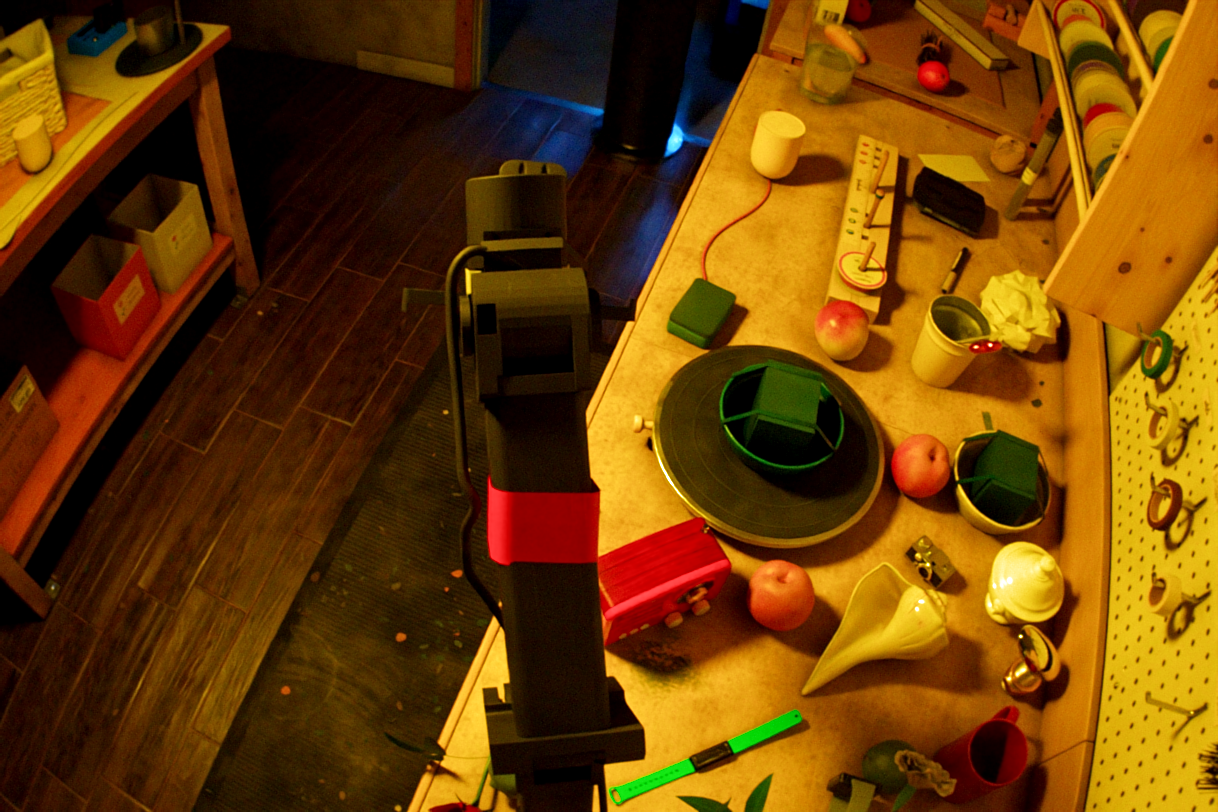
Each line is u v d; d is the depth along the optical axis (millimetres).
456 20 2747
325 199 2591
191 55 1584
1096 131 986
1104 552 948
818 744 904
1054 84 1569
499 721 480
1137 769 651
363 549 1934
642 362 1185
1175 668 662
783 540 1005
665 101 2682
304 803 1569
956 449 1164
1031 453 1066
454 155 2770
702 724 907
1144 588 788
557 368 468
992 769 880
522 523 448
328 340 2271
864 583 971
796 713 909
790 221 1394
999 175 1581
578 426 459
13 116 1280
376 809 1590
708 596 972
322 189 2617
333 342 2269
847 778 820
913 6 2013
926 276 1363
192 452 2017
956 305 1197
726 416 1074
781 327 1253
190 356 2185
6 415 1497
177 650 1716
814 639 979
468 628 1859
